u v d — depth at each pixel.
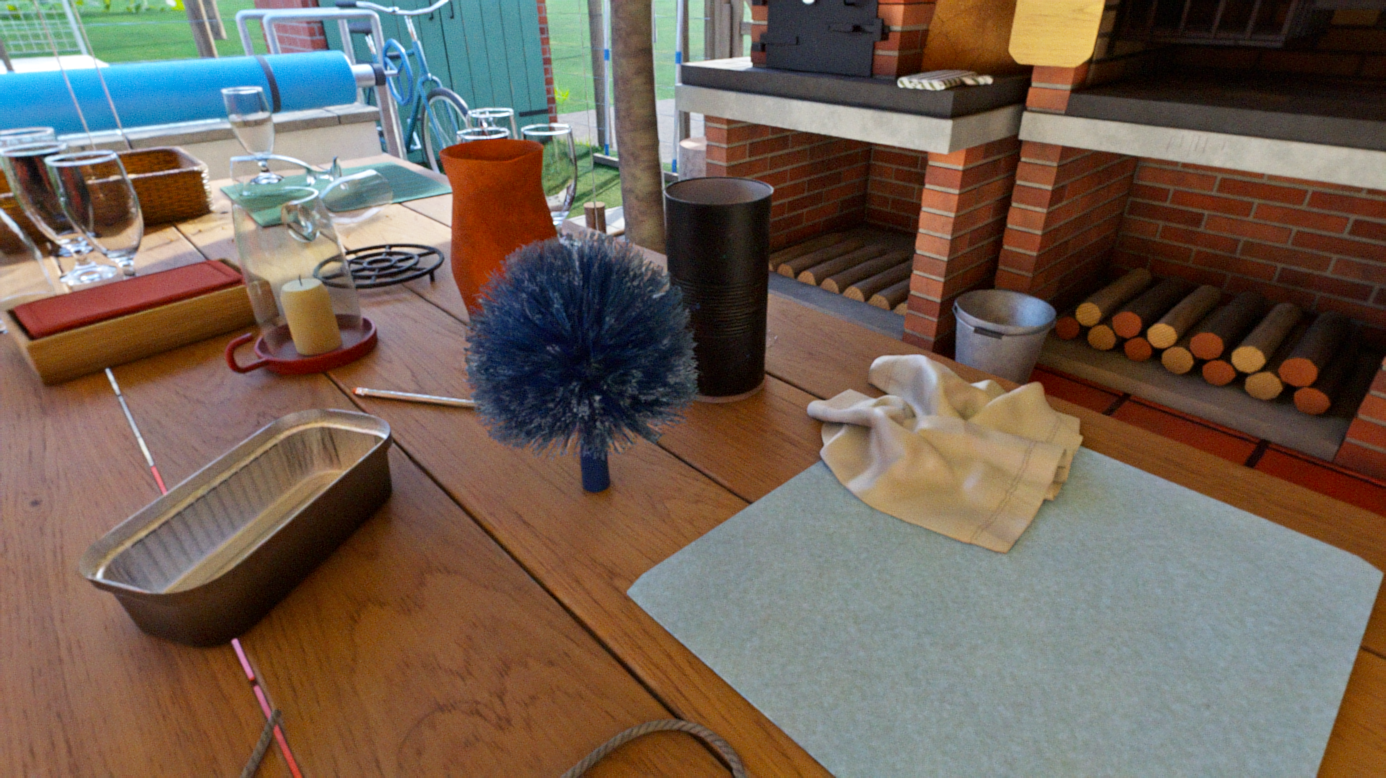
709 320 0.677
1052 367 2.377
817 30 2.283
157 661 0.451
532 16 5.264
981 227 2.340
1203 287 2.470
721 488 0.599
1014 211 2.292
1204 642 0.452
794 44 2.357
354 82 2.974
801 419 0.691
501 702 0.424
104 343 0.785
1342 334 2.165
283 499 0.588
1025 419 0.659
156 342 0.822
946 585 0.497
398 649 0.458
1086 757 0.386
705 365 0.702
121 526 0.474
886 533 0.544
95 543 0.460
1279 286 2.464
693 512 0.573
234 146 3.023
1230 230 2.508
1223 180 2.474
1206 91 2.034
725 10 4.233
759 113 2.427
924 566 0.513
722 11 4.251
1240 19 2.299
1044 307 2.221
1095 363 2.296
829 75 2.281
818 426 0.680
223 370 0.791
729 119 2.741
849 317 2.626
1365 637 0.458
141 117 2.565
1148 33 1.992
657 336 0.531
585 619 0.479
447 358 0.811
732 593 0.492
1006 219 2.447
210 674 0.442
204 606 0.439
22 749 0.400
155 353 0.825
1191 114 1.844
